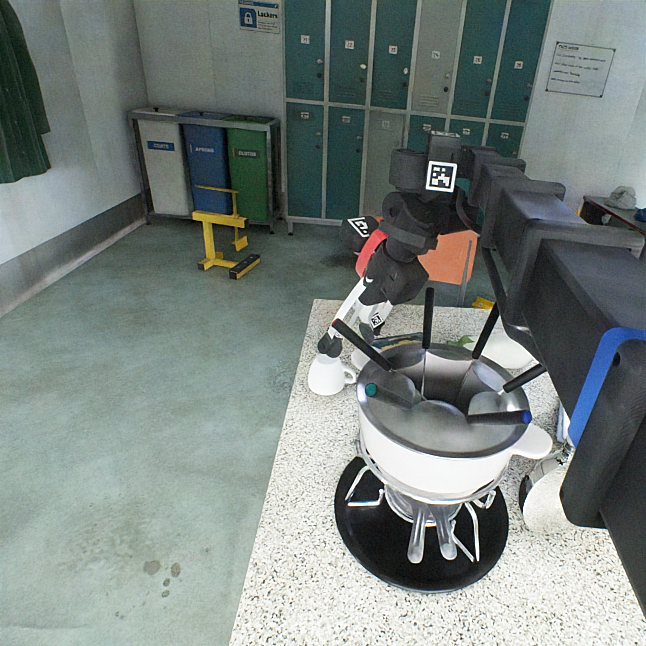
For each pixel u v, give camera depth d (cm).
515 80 307.8
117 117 300.4
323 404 73.7
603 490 11.3
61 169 248.1
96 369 185.1
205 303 243.7
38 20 224.7
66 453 145.9
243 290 261.9
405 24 288.2
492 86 308.8
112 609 106.9
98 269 267.2
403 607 46.5
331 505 56.7
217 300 248.0
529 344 19.4
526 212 24.3
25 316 214.7
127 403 169.2
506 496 60.6
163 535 124.4
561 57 341.6
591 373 13.0
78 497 132.2
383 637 43.8
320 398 75.0
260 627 43.6
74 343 199.4
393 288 52.8
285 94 304.0
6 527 122.1
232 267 276.2
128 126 315.0
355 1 280.7
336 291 273.1
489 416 39.7
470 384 58.2
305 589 47.2
